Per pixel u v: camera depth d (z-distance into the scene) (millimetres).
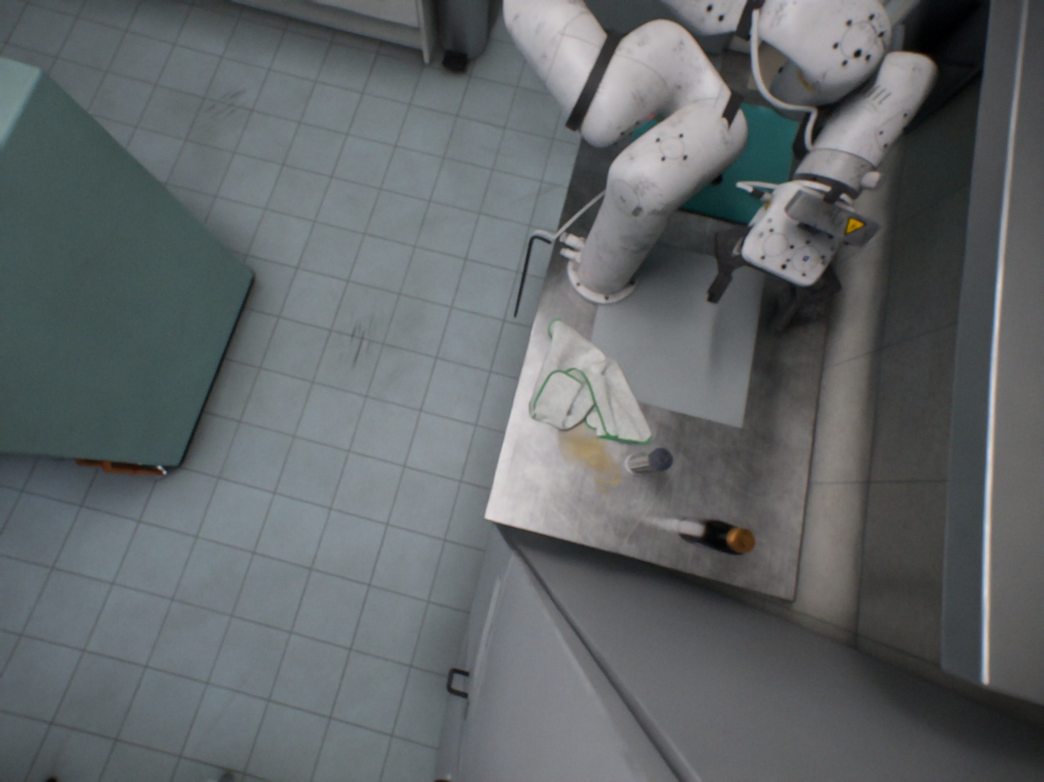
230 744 1466
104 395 1239
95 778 1446
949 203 664
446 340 1744
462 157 1902
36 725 1472
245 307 1757
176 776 1448
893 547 605
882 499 638
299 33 2010
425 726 1484
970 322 282
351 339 1738
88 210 1073
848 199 559
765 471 787
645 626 372
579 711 215
